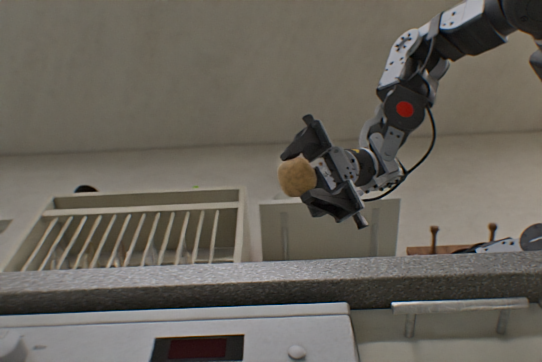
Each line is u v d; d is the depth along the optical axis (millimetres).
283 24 2139
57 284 604
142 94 2286
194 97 2293
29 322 570
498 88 2272
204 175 2167
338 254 1596
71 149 2415
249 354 507
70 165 2310
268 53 2198
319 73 2240
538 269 584
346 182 700
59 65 2223
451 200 1906
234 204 1529
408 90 815
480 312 588
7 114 2331
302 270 603
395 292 595
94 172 2240
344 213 700
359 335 567
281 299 600
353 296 598
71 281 607
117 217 1533
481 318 580
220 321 548
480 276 584
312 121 750
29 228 1466
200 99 2297
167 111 2324
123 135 2381
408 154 2238
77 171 2257
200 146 2408
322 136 718
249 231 1687
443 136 2375
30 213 1976
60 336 541
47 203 1581
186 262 1350
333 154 749
